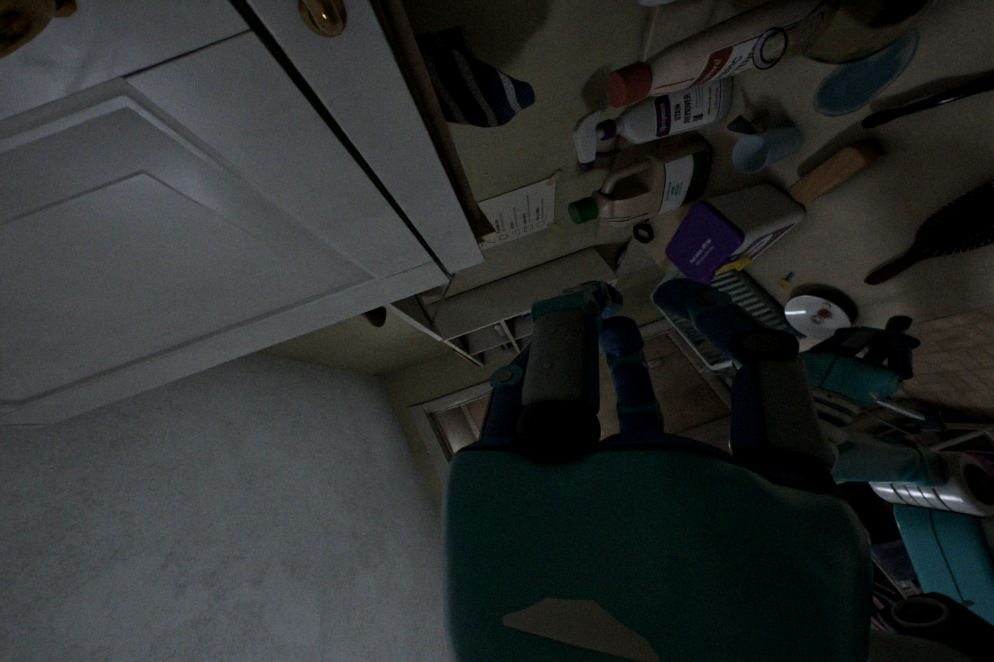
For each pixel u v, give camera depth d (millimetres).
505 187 730
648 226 948
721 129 588
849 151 411
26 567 453
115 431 626
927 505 426
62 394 419
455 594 56
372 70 192
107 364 399
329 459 1114
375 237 335
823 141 461
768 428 73
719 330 103
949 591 398
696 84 434
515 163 673
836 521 53
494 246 948
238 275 322
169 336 383
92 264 257
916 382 1444
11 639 413
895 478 391
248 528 748
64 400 434
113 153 195
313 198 266
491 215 804
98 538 529
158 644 524
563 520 54
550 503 56
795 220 536
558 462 62
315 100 216
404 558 1180
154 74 166
